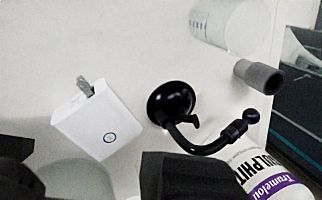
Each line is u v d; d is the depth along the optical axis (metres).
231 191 0.070
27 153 0.144
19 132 0.203
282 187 0.208
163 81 0.233
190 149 0.178
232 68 0.259
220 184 0.074
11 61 0.175
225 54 0.246
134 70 0.216
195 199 0.065
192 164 0.079
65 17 0.174
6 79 0.179
